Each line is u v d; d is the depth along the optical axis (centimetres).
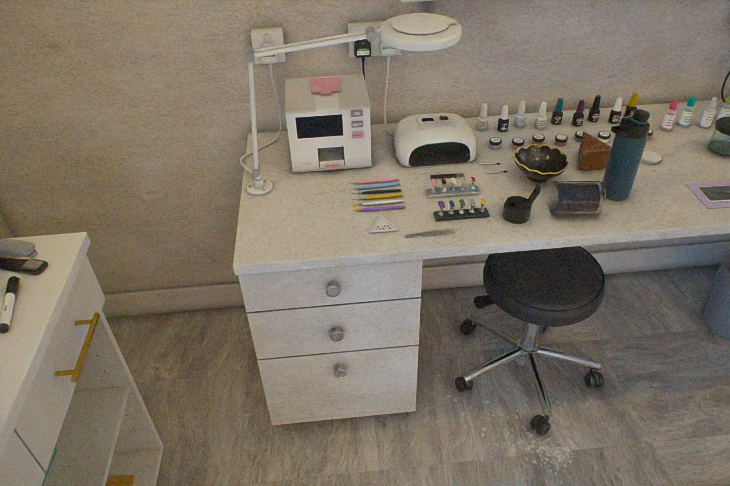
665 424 185.6
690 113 174.0
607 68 182.2
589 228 141.7
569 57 178.7
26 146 180.7
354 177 161.8
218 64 169.9
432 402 194.4
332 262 137.2
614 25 173.6
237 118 181.3
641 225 142.0
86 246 123.1
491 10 167.4
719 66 185.3
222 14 161.2
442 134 161.1
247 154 171.0
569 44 176.0
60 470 136.3
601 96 188.2
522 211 141.4
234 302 228.9
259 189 157.4
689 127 177.2
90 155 184.6
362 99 155.9
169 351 214.5
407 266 142.9
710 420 186.2
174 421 191.8
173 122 180.1
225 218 204.9
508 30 171.5
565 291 164.9
